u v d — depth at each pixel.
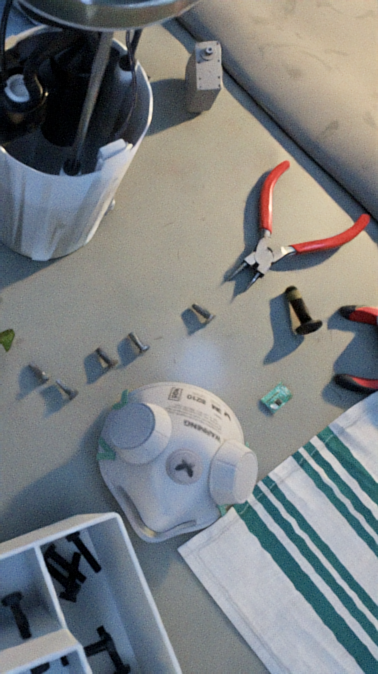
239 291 0.524
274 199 0.546
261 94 0.561
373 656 0.455
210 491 0.435
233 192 0.546
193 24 0.575
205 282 0.524
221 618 0.459
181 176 0.548
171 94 0.568
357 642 0.457
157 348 0.508
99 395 0.496
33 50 0.369
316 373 0.509
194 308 0.513
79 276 0.521
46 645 0.305
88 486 0.478
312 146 0.550
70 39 0.385
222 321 0.516
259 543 0.471
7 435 0.485
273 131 0.563
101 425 0.490
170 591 0.462
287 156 0.557
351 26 0.591
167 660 0.334
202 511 0.453
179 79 0.572
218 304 0.520
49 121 0.447
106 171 0.388
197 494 0.434
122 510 0.475
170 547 0.470
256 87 0.562
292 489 0.482
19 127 0.393
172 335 0.511
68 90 0.405
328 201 0.548
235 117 0.565
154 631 0.342
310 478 0.485
